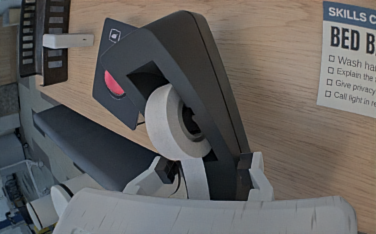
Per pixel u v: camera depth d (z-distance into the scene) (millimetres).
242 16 213
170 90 142
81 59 408
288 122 209
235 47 226
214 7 228
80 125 475
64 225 139
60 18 436
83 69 409
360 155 167
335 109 177
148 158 386
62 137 425
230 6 217
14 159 3455
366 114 156
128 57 133
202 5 236
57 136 429
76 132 447
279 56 201
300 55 188
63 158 2495
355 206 174
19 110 3606
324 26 164
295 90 199
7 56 3107
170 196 1445
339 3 148
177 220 116
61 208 890
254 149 238
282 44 196
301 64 189
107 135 445
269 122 222
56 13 384
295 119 204
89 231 128
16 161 3499
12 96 3380
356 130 167
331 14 157
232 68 234
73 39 332
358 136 166
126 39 123
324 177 194
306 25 177
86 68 402
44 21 366
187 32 133
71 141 414
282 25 191
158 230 114
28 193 5585
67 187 904
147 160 380
